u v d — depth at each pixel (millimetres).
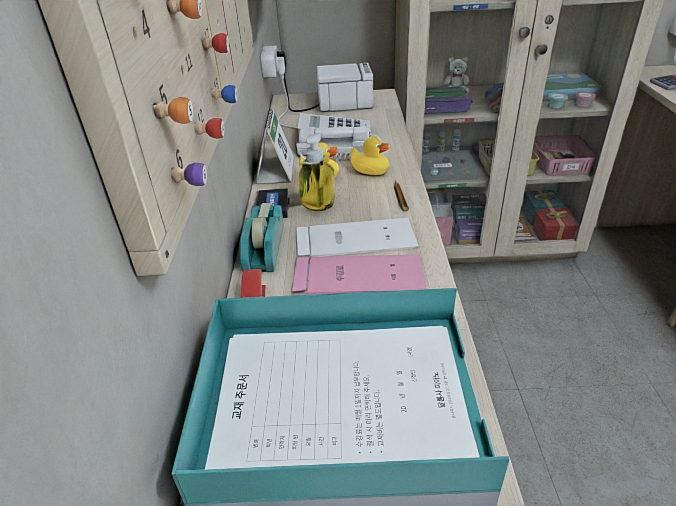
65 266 385
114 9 417
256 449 577
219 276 857
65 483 371
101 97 402
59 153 384
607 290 2128
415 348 687
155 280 567
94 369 421
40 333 350
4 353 312
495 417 676
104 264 448
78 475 389
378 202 1118
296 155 1317
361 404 619
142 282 530
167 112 497
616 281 2170
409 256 952
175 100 493
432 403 616
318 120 1384
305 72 2086
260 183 1205
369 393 631
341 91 1505
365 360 674
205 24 713
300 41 2014
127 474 474
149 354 540
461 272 2259
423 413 605
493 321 2012
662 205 2420
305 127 1340
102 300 441
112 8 413
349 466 501
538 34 1667
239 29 967
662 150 2249
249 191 1177
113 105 407
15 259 327
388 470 507
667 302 2057
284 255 978
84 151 422
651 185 2354
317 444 578
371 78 1489
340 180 1203
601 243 2385
